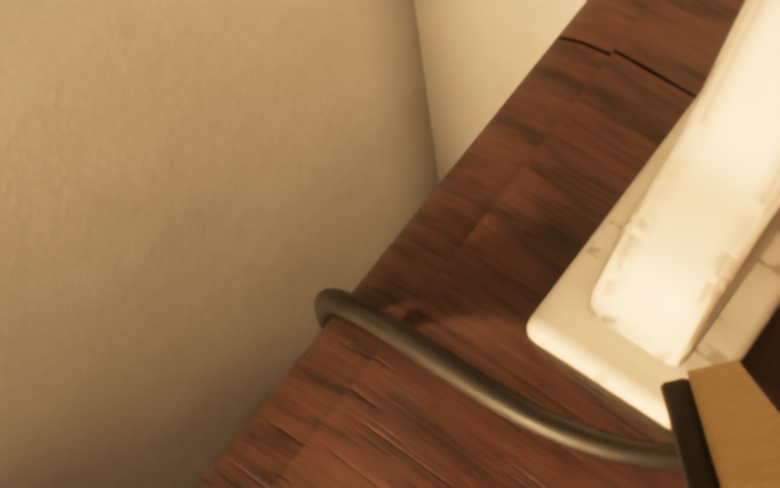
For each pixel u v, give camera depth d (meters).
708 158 0.242
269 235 0.772
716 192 0.242
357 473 0.267
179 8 0.560
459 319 0.277
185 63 0.589
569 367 0.264
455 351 0.274
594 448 0.254
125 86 0.559
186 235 0.684
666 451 0.253
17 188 0.536
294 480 0.267
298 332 0.905
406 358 0.275
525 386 0.270
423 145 0.903
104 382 0.700
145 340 0.713
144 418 0.770
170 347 0.745
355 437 0.269
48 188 0.554
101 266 0.628
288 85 0.684
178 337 0.746
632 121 0.291
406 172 0.905
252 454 0.275
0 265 0.557
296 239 0.809
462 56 0.774
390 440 0.269
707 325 0.252
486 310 0.277
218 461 0.278
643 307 0.252
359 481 0.266
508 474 0.264
